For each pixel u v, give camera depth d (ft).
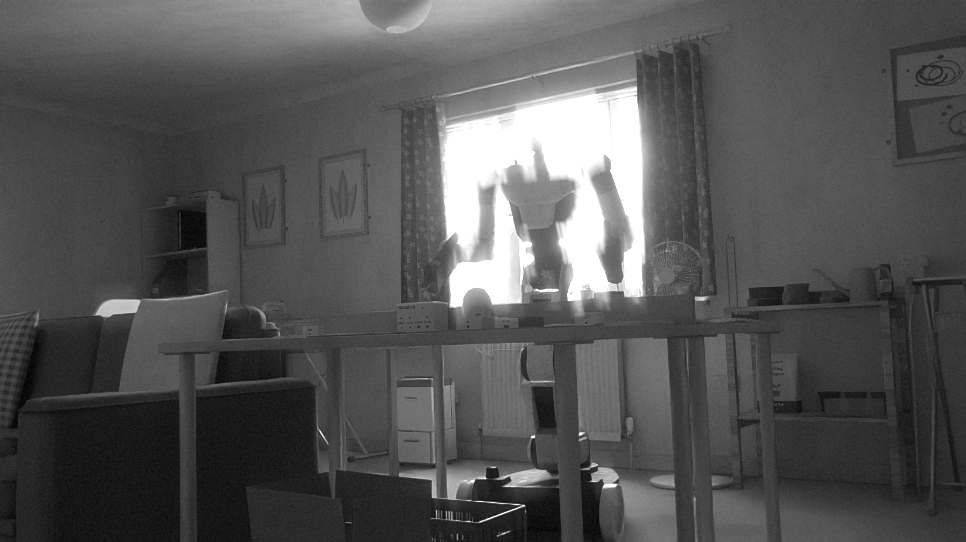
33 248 20.019
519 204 10.993
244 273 21.436
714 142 14.792
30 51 17.031
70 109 20.930
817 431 13.639
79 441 6.834
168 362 8.773
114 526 7.015
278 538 7.143
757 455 13.987
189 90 19.991
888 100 13.198
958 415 12.549
